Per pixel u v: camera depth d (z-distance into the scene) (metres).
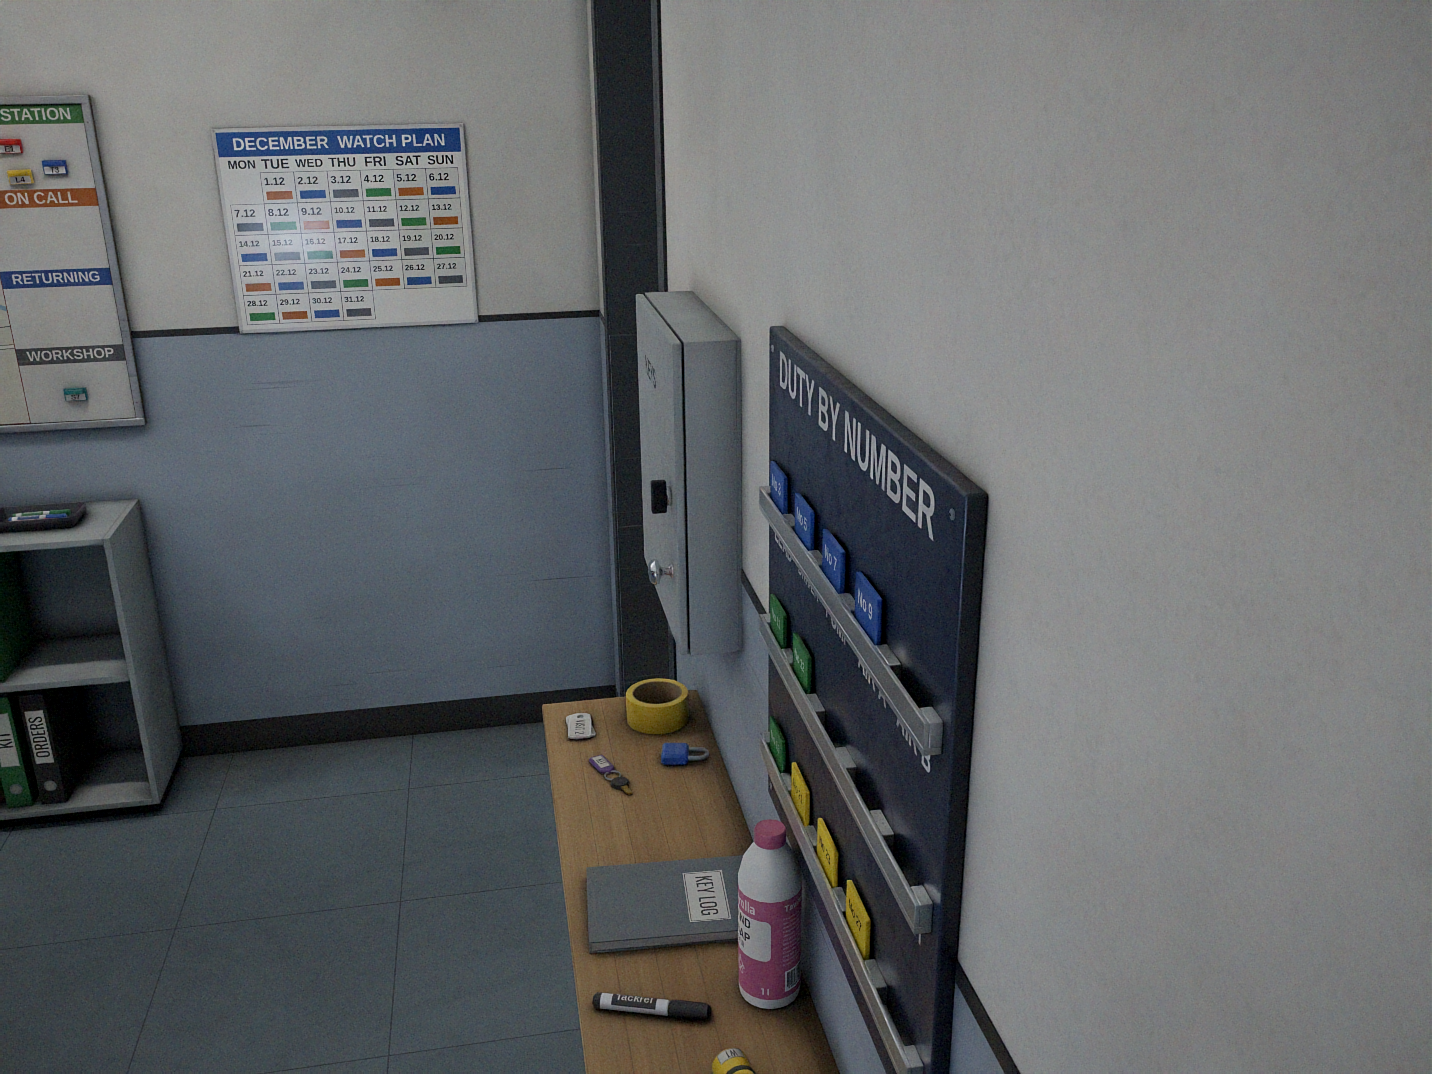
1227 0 0.515
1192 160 0.549
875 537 0.999
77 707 3.408
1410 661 0.439
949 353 0.854
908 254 0.921
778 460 1.319
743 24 1.401
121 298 3.132
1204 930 0.587
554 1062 2.484
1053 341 0.697
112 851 3.171
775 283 1.343
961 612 0.829
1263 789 0.532
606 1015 1.401
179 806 3.360
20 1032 2.579
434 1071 2.465
